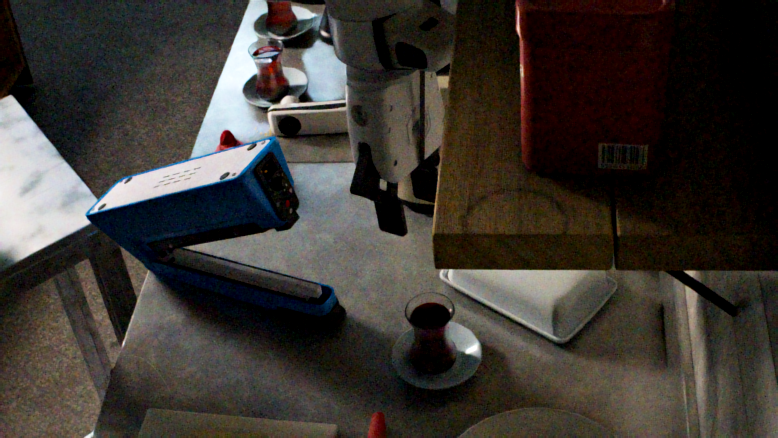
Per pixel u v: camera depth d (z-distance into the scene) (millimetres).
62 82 3455
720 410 918
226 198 1215
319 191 1509
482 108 801
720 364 926
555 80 686
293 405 1236
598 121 700
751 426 776
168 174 1326
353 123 1050
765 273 741
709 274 1000
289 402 1240
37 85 3458
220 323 1340
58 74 3493
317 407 1232
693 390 1074
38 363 2556
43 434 2393
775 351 702
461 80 829
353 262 1400
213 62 3451
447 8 1559
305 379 1264
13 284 1442
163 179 1320
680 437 1088
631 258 701
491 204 723
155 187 1343
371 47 992
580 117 701
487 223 710
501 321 1304
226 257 1427
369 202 1483
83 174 3085
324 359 1284
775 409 695
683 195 713
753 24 826
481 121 790
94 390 2481
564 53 672
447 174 749
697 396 1060
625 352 1251
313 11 1863
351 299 1352
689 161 738
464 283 1328
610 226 698
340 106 1580
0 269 1418
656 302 1304
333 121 1584
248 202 1205
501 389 1228
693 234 686
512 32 873
